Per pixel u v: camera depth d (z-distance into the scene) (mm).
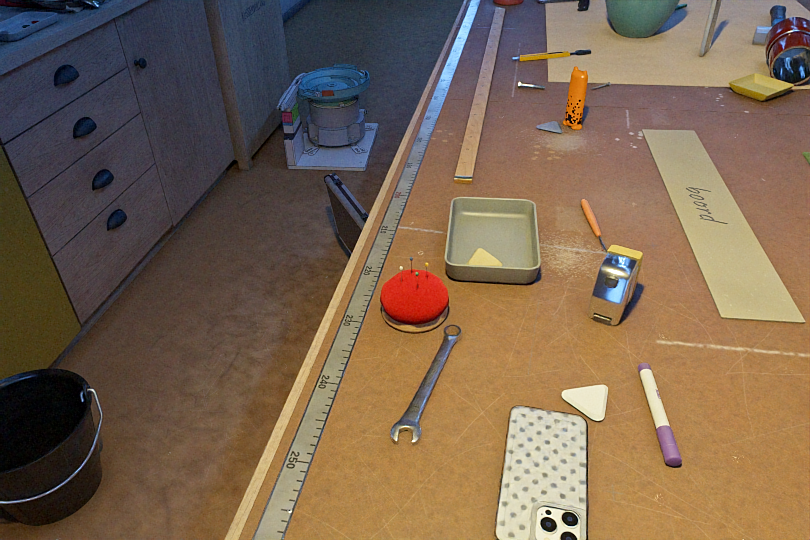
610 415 634
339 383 675
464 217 929
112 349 2035
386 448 607
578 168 1051
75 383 1576
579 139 1138
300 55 4320
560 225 914
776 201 953
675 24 1664
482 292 794
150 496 1604
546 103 1273
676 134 1139
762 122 1175
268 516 552
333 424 632
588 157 1081
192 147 2534
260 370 1945
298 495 568
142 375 1940
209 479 1638
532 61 1472
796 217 917
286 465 594
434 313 725
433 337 730
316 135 3109
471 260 833
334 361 701
